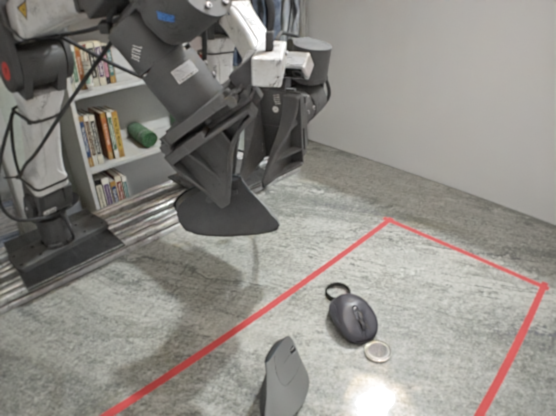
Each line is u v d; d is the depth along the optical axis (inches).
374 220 34.43
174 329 23.62
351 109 45.13
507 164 34.75
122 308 25.07
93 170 68.54
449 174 39.51
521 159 33.61
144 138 75.24
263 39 25.91
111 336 22.93
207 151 15.25
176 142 15.02
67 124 66.80
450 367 20.81
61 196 26.07
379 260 29.53
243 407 19.03
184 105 13.99
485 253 29.97
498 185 36.13
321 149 48.66
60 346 21.99
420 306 25.18
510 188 35.36
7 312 24.15
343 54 42.94
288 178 41.68
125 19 12.41
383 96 41.53
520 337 22.30
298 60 18.85
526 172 33.69
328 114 47.79
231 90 14.28
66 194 26.20
